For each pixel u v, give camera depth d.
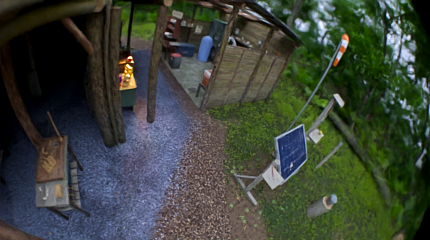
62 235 0.955
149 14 9.815
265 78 4.109
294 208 2.250
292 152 2.048
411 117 3.064
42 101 2.302
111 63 1.479
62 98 2.623
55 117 2.207
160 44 1.966
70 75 3.320
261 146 3.295
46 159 0.970
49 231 0.858
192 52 5.986
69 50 3.893
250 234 1.799
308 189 2.650
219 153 2.850
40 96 2.373
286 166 1.925
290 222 2.019
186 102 3.741
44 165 0.965
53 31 3.193
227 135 3.270
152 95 2.529
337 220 2.009
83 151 2.019
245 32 5.077
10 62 0.493
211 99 3.634
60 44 3.818
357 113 5.373
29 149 1.463
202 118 3.464
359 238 1.558
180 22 4.550
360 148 3.949
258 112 4.335
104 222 1.403
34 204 0.962
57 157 1.136
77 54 4.366
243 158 2.907
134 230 1.490
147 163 2.297
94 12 0.975
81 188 1.585
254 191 2.402
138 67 4.502
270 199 2.333
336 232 1.812
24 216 0.690
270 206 2.225
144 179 2.097
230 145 3.077
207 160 2.664
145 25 9.386
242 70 3.438
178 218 1.792
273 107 4.880
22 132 1.539
